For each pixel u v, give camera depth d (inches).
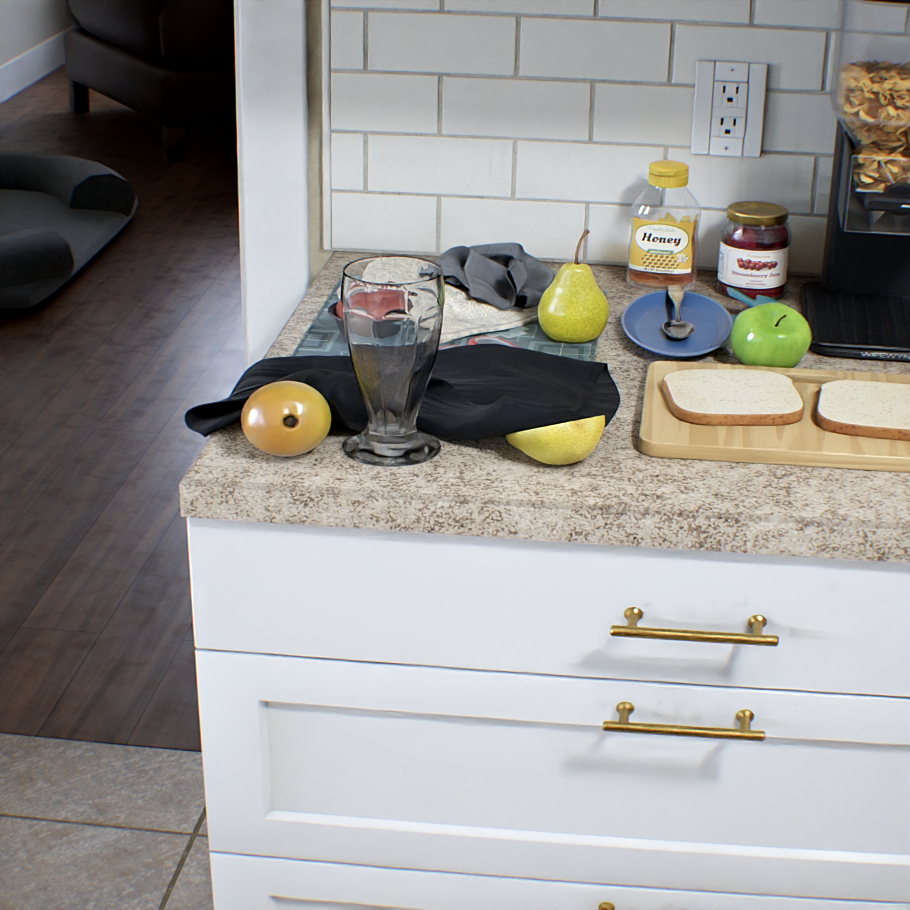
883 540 58.11
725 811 64.66
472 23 76.82
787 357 68.44
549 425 61.26
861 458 61.39
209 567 62.03
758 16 75.19
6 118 241.98
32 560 126.21
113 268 184.24
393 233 81.69
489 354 68.42
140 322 169.91
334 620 62.42
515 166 79.62
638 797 64.80
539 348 71.56
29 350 163.03
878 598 59.52
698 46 76.11
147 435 146.15
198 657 63.83
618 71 77.04
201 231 195.86
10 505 134.10
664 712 62.58
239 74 79.40
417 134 79.47
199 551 61.78
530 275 77.23
